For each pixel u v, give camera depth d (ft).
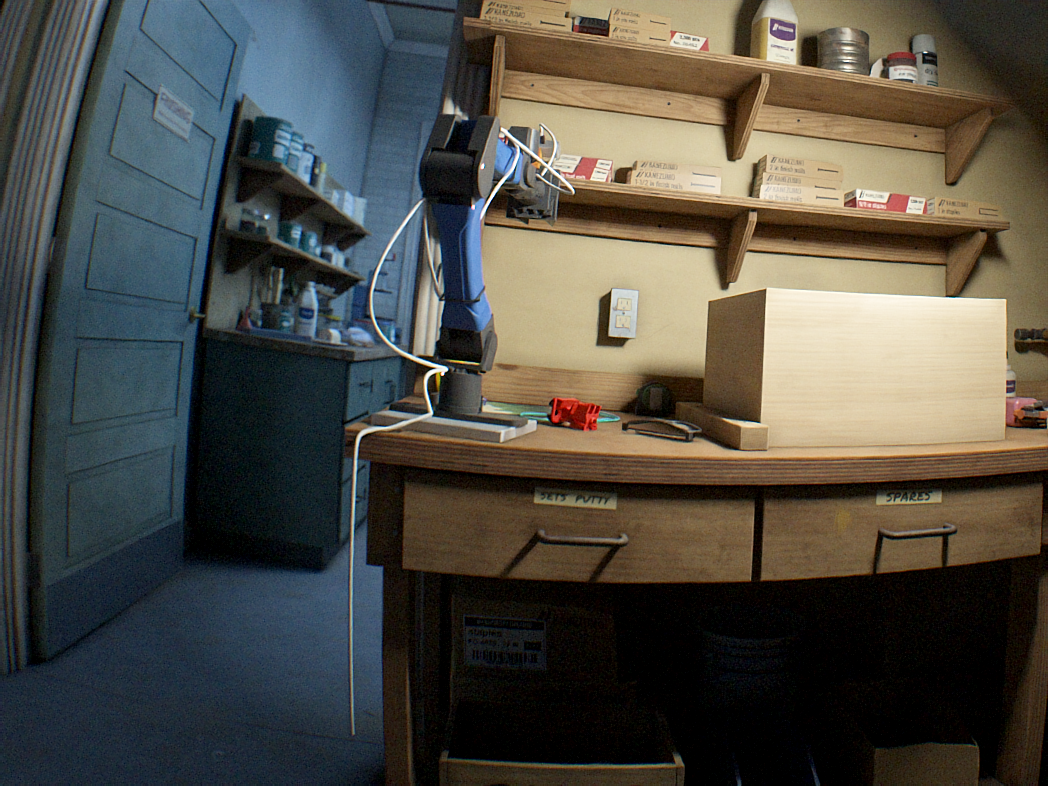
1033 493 3.817
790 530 3.419
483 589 4.198
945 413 4.195
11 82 4.764
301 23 12.049
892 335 4.231
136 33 5.904
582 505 3.190
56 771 2.705
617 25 5.656
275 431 8.557
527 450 3.166
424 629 4.385
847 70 6.194
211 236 8.993
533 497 3.140
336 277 14.259
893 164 6.910
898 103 6.451
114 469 5.596
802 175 6.305
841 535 3.478
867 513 3.544
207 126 7.790
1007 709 3.763
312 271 13.766
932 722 4.180
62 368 4.798
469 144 3.490
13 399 4.214
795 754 3.624
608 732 3.654
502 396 5.306
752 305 4.299
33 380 4.550
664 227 6.097
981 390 4.296
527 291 5.719
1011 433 4.634
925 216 6.057
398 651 2.860
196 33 7.215
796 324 4.093
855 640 5.646
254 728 4.184
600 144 6.194
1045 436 4.374
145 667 4.497
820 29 7.060
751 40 6.422
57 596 4.245
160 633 5.209
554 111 6.154
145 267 6.410
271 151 9.616
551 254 5.849
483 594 4.096
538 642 3.985
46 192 4.752
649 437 3.986
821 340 4.108
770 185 5.865
